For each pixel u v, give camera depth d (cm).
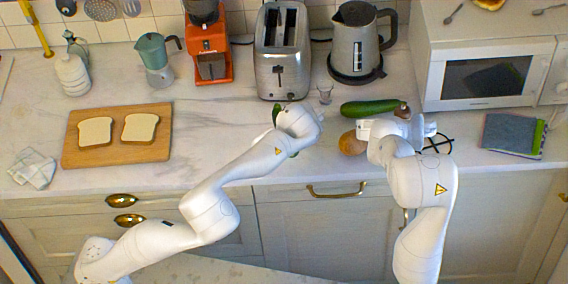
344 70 210.6
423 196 114.6
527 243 231.9
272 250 230.7
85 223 215.4
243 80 217.7
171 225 141.7
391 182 119.2
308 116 151.0
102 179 196.2
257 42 200.3
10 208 208.9
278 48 198.1
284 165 195.2
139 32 229.8
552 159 190.5
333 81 214.9
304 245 228.8
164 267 191.4
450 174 114.4
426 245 124.6
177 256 193.4
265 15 207.5
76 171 198.7
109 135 201.9
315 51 224.0
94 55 229.6
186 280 188.4
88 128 204.2
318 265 239.5
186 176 194.9
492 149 193.3
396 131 145.6
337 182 202.0
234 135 203.4
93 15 216.5
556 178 202.6
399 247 129.0
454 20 189.7
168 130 203.4
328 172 192.6
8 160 202.9
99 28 228.1
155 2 220.2
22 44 232.8
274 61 197.7
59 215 212.0
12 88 222.1
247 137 202.6
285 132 151.8
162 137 201.8
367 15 199.9
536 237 228.0
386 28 228.8
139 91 217.6
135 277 190.0
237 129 204.9
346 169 192.9
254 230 220.7
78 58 212.5
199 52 206.2
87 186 194.9
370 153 147.6
